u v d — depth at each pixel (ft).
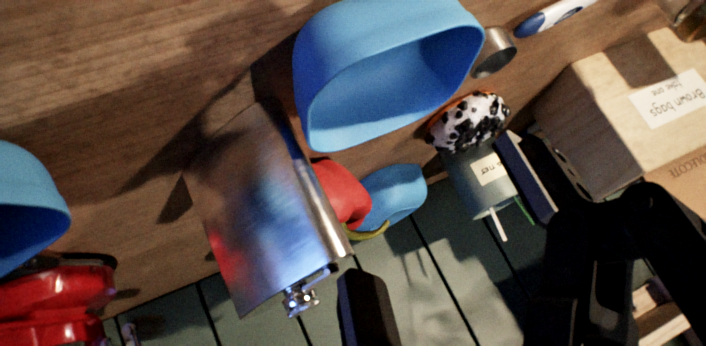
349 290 0.637
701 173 1.653
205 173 1.041
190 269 1.841
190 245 1.595
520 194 0.487
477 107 1.456
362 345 0.586
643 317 2.178
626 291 0.441
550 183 0.481
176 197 1.221
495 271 2.237
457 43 0.911
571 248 0.422
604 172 1.706
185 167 1.101
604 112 1.609
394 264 2.177
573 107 1.725
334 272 0.947
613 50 1.707
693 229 0.356
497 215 2.348
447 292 2.166
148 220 1.269
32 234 0.803
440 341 2.080
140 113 0.850
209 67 0.822
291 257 0.917
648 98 1.646
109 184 1.018
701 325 0.331
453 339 2.092
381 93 1.044
